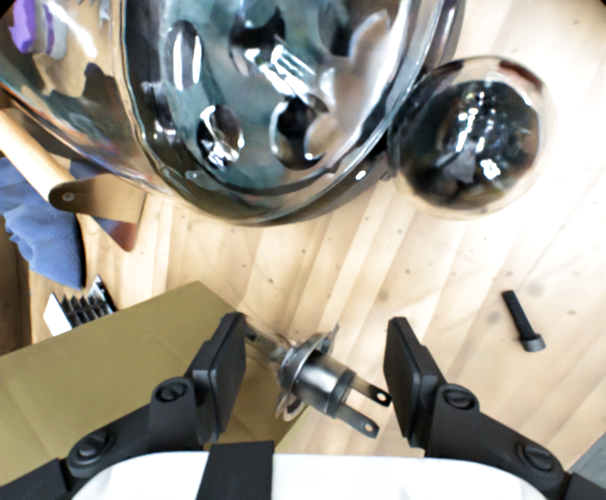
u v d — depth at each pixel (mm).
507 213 144
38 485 69
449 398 89
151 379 163
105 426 82
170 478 57
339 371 120
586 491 68
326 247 197
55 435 126
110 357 166
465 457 69
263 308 234
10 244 463
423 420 91
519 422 159
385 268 180
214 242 248
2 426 123
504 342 155
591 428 143
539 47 127
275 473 58
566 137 128
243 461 60
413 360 101
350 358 204
